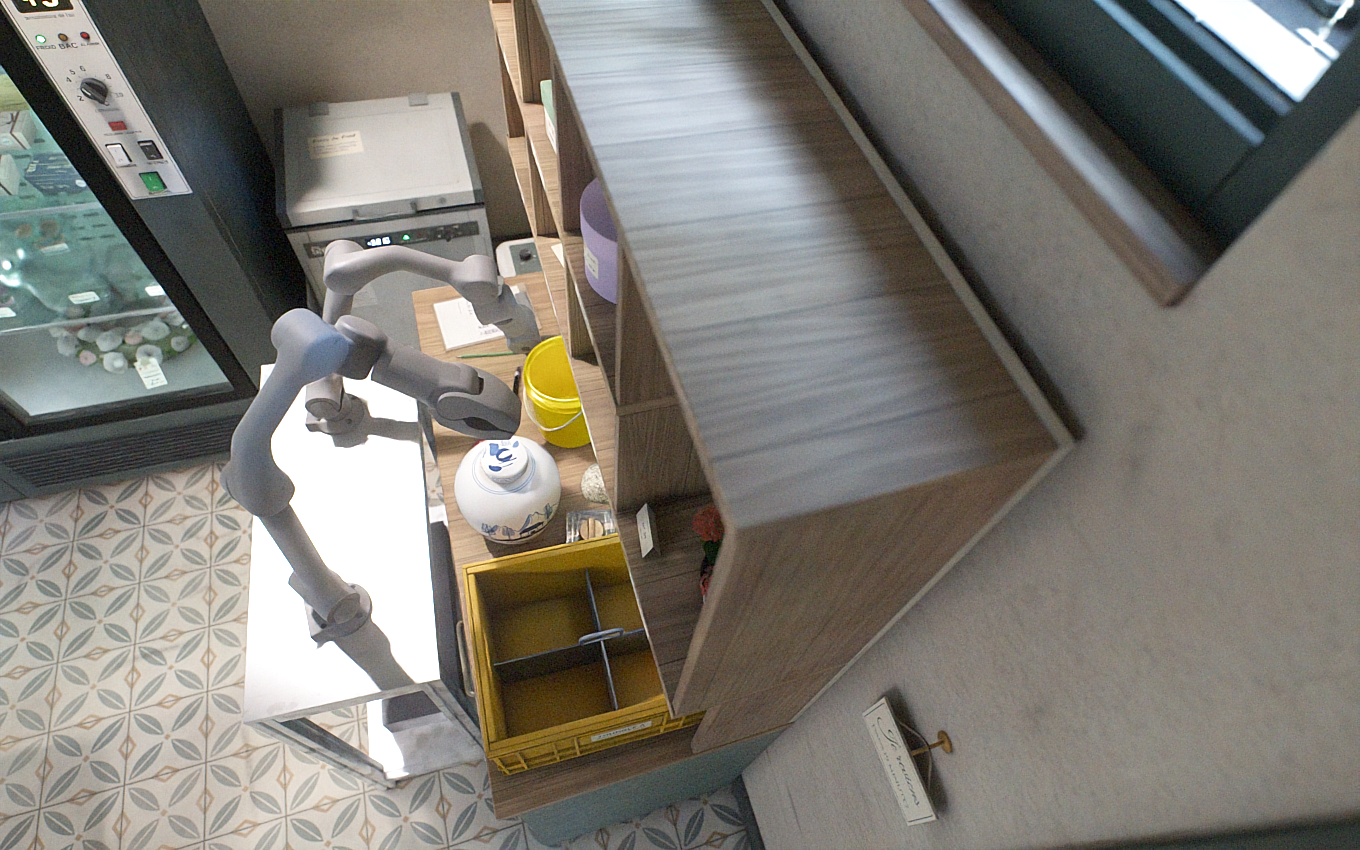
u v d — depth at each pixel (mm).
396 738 1957
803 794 1482
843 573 634
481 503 1343
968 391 559
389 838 1957
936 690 864
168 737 2034
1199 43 481
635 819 2042
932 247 645
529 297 1860
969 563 744
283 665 1298
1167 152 495
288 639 1324
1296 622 430
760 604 634
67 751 1990
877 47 710
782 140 708
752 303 586
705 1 837
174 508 2398
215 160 1845
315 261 2180
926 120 662
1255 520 441
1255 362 421
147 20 1583
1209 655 492
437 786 2037
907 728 897
